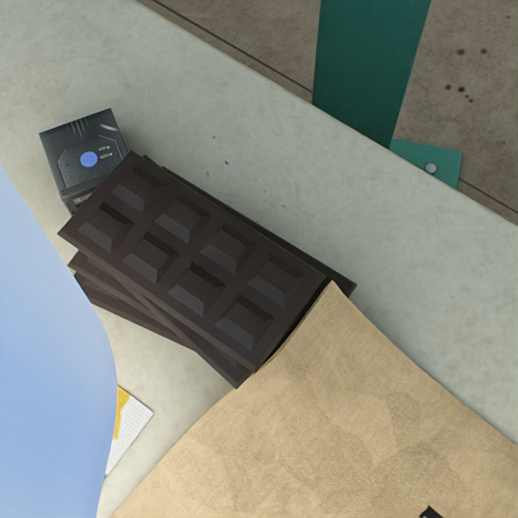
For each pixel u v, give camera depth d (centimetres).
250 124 49.6
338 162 48.4
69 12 53.3
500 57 143.7
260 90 50.5
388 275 45.6
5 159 49.2
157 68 51.4
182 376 43.7
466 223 46.7
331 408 41.7
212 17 148.8
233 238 41.0
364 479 41.2
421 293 45.1
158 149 49.1
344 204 47.4
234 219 41.8
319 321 40.5
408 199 47.4
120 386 43.6
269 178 48.1
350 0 72.6
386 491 40.9
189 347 43.4
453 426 42.1
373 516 40.5
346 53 79.8
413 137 138.0
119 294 42.9
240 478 41.1
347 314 41.4
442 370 43.4
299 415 41.2
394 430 42.1
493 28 146.1
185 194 42.5
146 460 42.0
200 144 49.2
